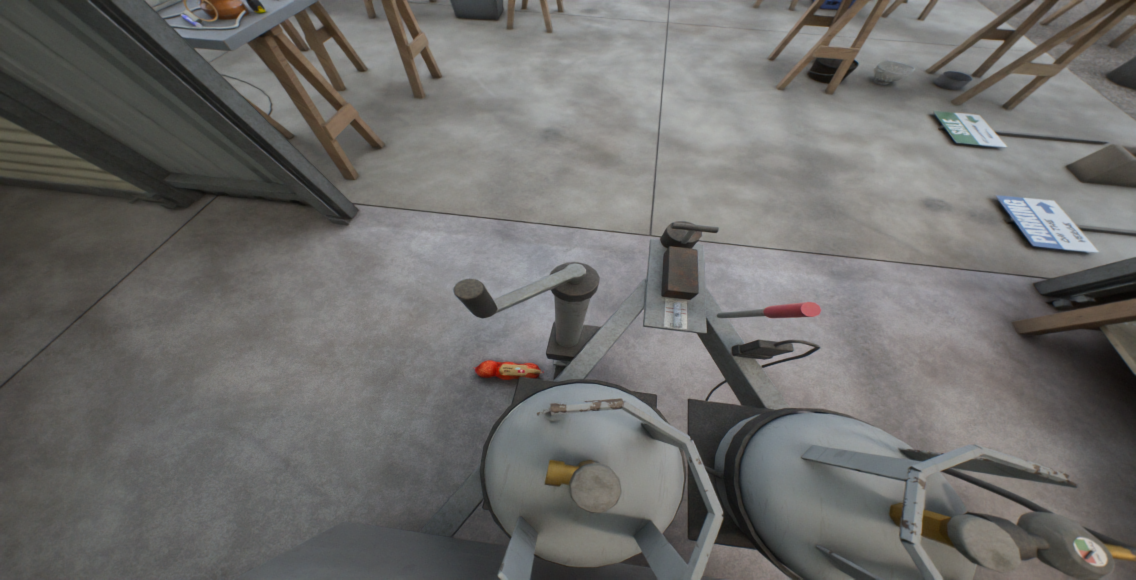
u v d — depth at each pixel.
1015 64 2.030
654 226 1.598
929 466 0.276
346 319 1.289
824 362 1.242
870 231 1.617
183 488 0.977
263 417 1.088
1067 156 1.998
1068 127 2.175
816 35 2.877
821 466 0.383
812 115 2.175
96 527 0.923
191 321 1.267
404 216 1.592
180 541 0.911
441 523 0.524
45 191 1.622
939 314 1.370
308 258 1.443
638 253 1.505
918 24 3.072
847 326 1.328
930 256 1.540
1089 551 0.298
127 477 0.988
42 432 1.048
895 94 2.353
